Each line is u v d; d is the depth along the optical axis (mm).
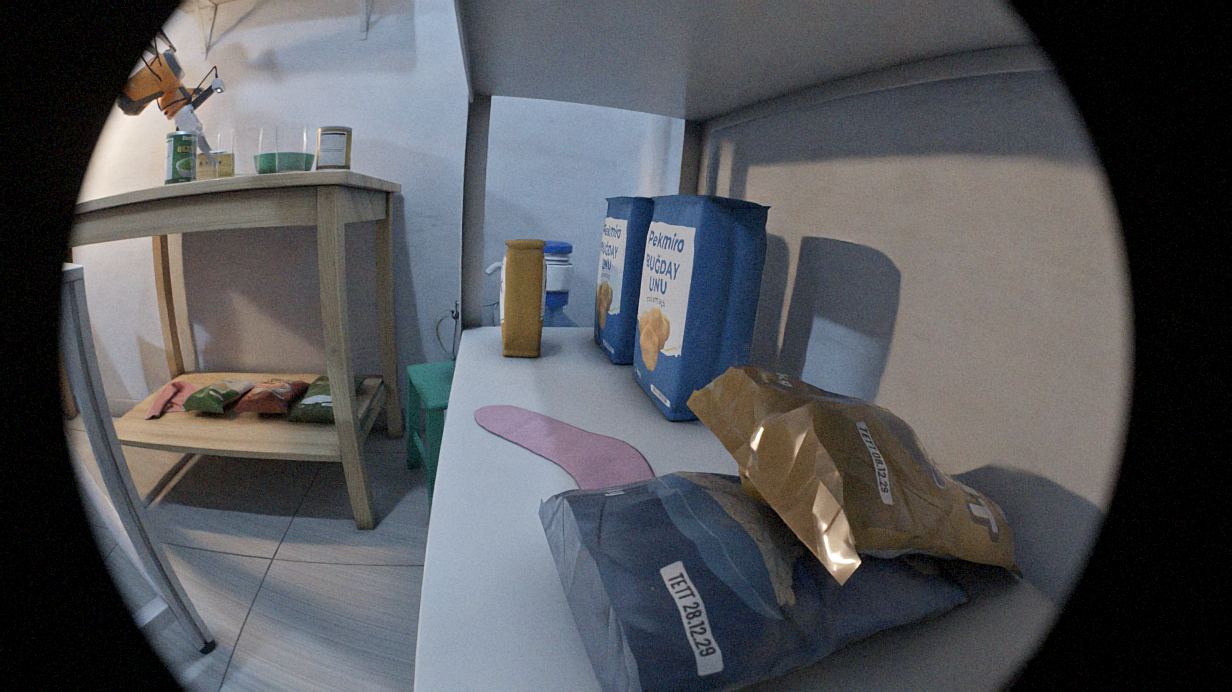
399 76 994
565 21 318
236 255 1016
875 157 356
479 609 188
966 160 258
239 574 633
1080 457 171
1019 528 211
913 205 319
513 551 231
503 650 167
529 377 491
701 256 359
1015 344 231
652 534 160
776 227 523
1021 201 216
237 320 1069
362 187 776
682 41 341
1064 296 189
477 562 219
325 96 956
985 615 165
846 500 135
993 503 187
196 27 748
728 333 385
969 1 153
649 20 304
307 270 1090
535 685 151
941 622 169
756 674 120
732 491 200
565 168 1184
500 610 189
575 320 1330
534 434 362
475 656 162
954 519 156
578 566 168
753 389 207
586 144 1175
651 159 944
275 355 1132
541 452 336
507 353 546
